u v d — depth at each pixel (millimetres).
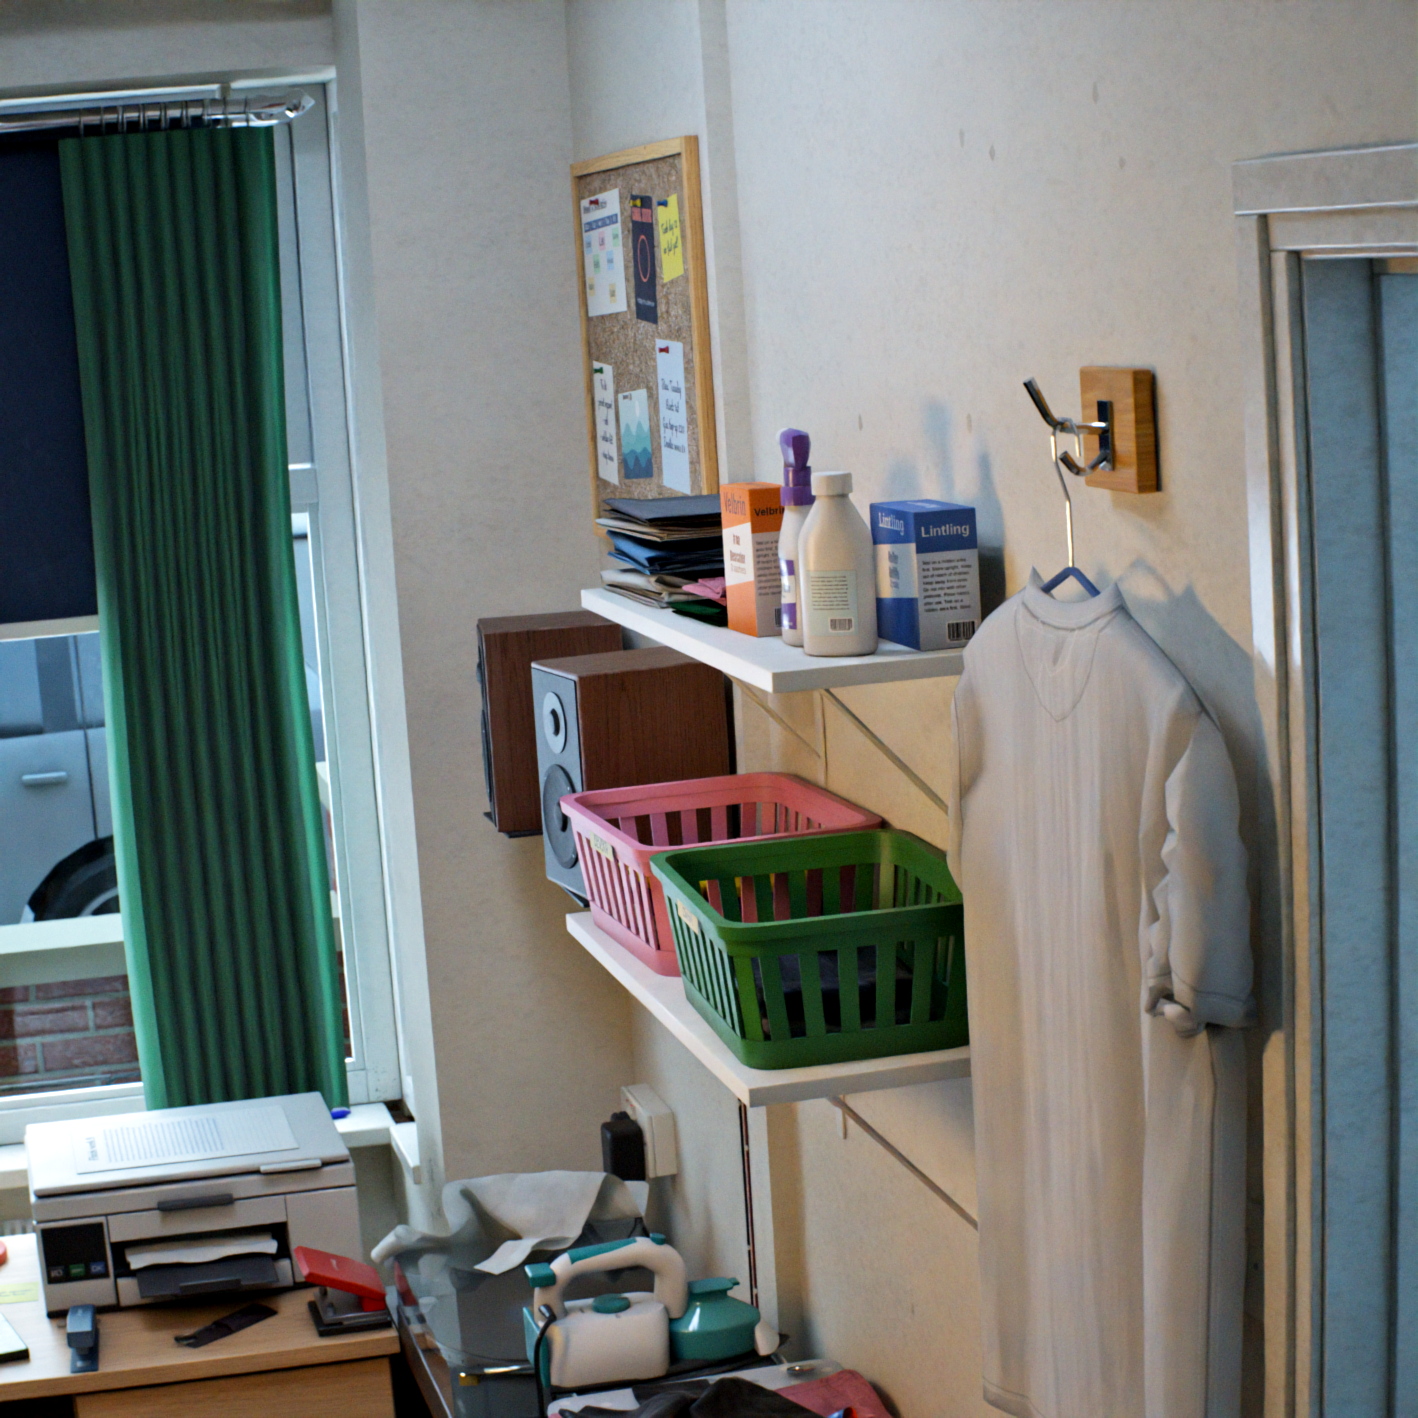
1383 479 1764
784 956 2518
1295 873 1815
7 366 3910
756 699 2846
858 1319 2949
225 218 3856
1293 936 1826
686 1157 3525
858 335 2627
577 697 3008
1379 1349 1857
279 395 3944
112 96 3958
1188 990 1847
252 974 4008
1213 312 1874
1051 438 2043
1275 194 1724
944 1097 2601
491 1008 3710
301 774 4022
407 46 3513
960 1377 2629
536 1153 3753
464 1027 3704
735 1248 3322
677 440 3159
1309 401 1749
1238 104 1799
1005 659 2142
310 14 3709
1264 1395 1909
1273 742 1813
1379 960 1814
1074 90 2062
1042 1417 2242
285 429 3942
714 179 2966
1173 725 1857
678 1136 3556
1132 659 1913
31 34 3616
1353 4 1629
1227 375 1864
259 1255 3609
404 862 3779
